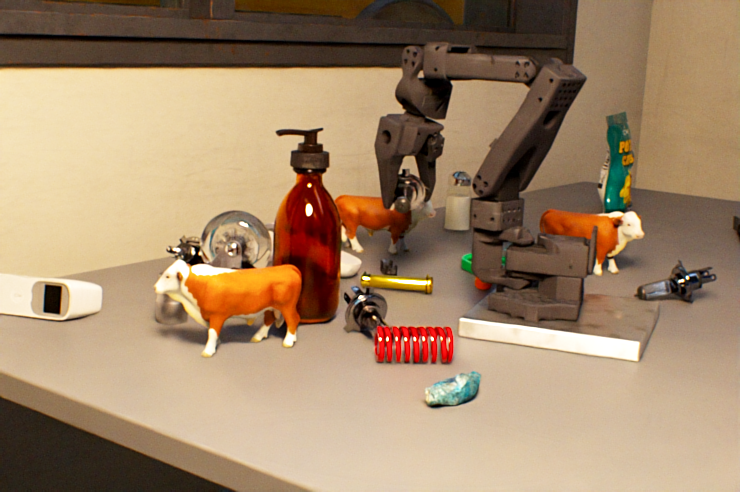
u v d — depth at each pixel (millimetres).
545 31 2047
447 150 1803
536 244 1059
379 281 1183
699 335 1063
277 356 937
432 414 812
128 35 1211
